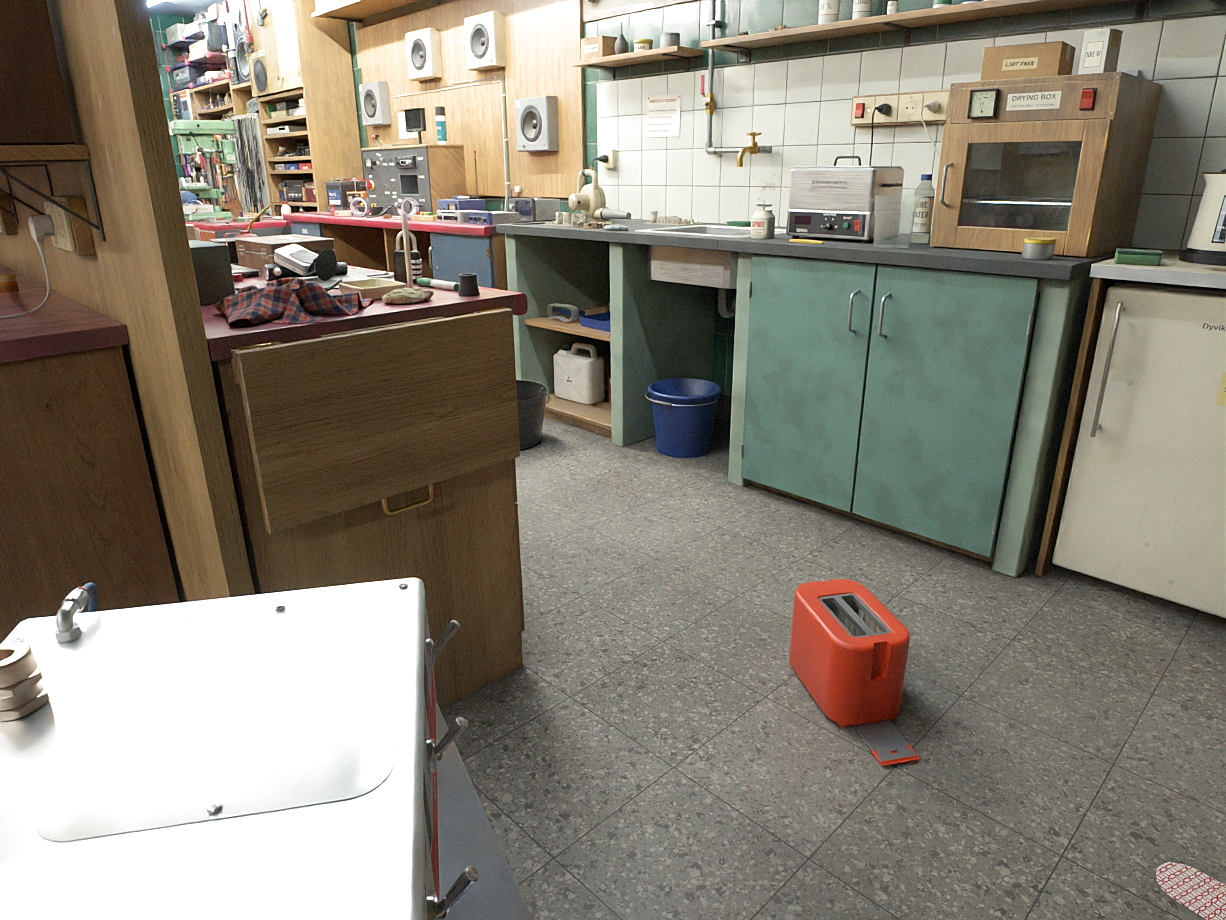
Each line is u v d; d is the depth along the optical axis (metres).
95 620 0.446
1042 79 1.932
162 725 0.359
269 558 1.291
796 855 1.280
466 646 1.648
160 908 0.268
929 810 1.365
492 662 1.713
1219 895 1.176
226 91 6.312
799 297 2.397
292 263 1.688
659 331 3.177
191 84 6.257
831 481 2.478
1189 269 1.741
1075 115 1.900
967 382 2.085
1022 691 1.674
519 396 3.346
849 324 2.253
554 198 3.972
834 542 2.361
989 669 1.750
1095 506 2.007
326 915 0.266
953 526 2.215
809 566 2.220
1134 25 2.090
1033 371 1.975
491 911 0.602
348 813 0.310
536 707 1.647
